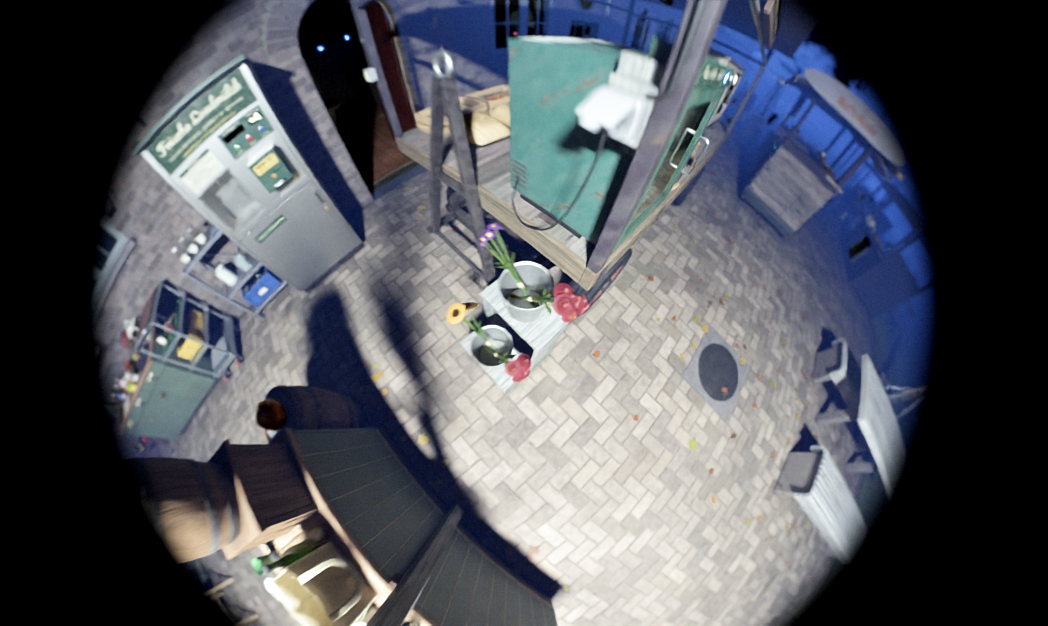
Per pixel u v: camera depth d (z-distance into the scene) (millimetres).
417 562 574
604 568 988
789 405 1346
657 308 1801
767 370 1519
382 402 1492
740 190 2706
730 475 1180
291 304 1818
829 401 1271
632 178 412
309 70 2810
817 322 1704
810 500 645
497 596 692
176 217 719
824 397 1306
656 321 1748
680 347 1651
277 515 358
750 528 929
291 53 730
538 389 1548
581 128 480
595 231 705
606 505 1198
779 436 1241
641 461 1314
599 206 623
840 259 2278
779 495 996
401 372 1590
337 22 2517
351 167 1885
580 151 535
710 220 2301
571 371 1598
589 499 1228
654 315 1770
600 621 763
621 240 708
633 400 1500
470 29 1468
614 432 1412
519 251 2023
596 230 698
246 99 545
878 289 1397
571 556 1047
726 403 1435
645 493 1215
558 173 649
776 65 11303
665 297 1841
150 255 599
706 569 846
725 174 2875
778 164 1700
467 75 1921
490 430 1435
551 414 1478
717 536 968
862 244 1761
